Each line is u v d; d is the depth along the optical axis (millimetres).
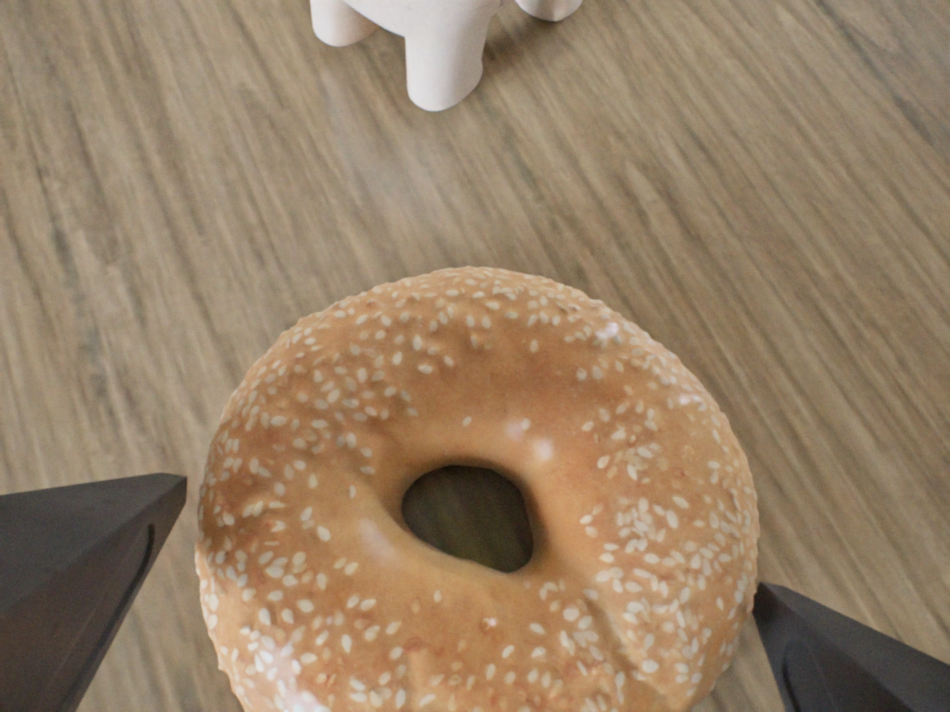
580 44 168
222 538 100
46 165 145
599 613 99
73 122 149
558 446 108
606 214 151
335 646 92
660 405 107
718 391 138
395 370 106
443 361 107
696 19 174
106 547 83
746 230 152
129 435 126
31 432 125
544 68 165
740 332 143
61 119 150
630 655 96
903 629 124
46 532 81
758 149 161
